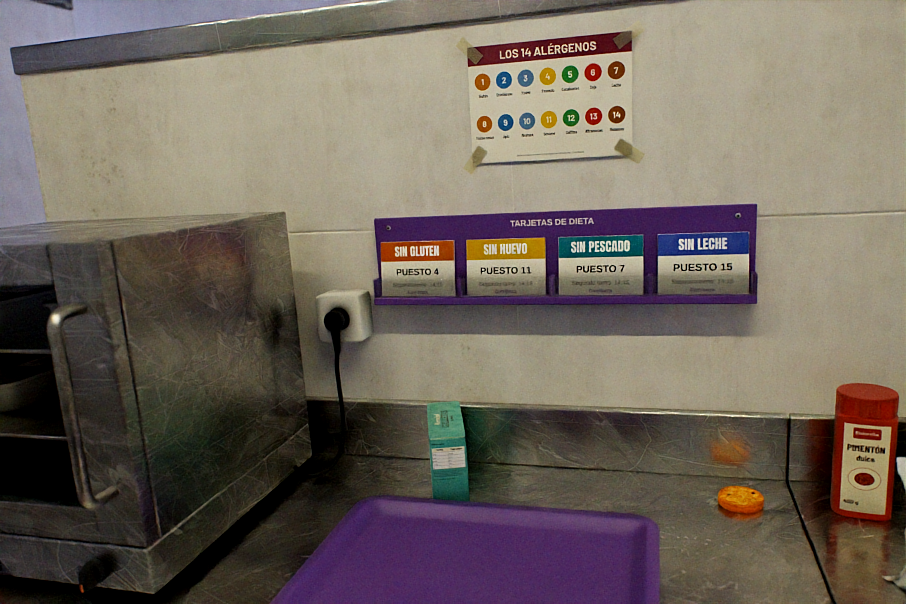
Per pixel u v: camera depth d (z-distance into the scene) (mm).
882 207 956
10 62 2603
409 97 1094
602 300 1044
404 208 1136
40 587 881
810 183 973
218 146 1199
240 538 971
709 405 1075
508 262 1089
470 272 1107
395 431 1198
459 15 1040
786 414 1033
